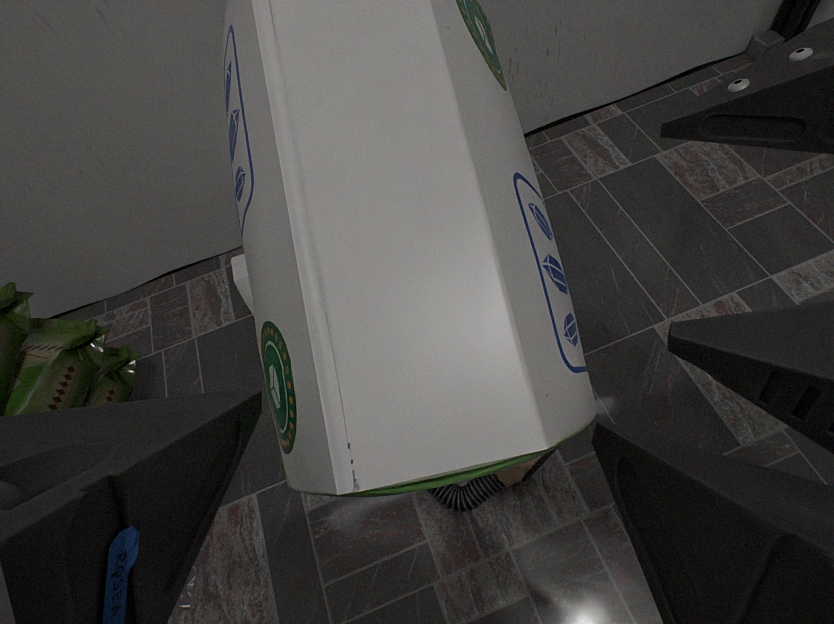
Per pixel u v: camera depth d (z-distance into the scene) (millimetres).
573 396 82
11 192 501
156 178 549
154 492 57
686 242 572
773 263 542
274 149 83
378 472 69
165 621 64
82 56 433
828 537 57
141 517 55
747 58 713
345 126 80
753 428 459
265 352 95
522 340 73
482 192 78
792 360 90
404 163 78
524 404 70
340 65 82
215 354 587
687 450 85
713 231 574
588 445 473
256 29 87
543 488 459
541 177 654
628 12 599
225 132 539
